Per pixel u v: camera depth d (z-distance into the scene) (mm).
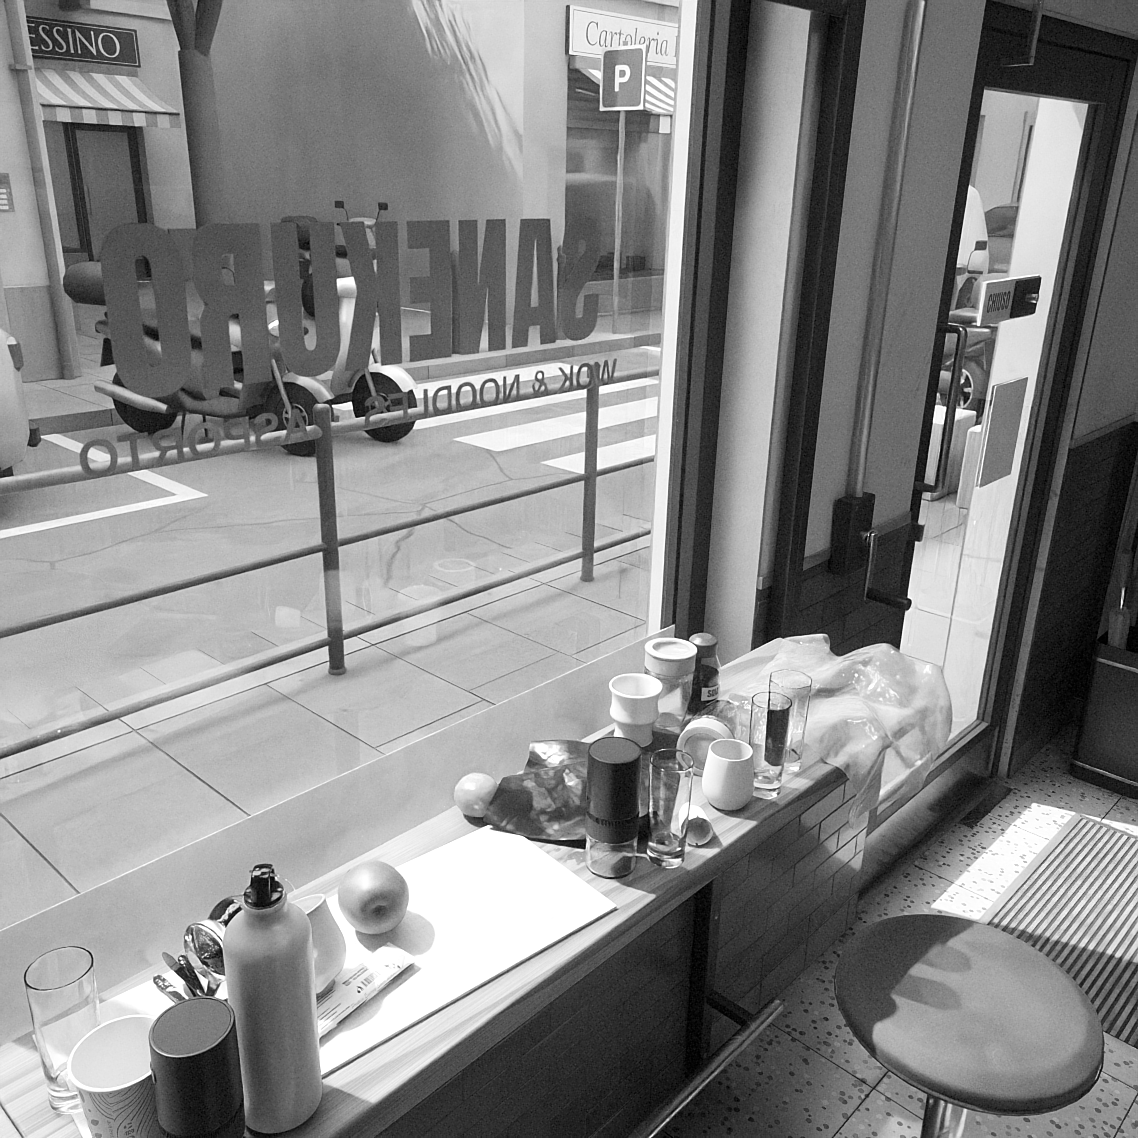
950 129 2071
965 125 2111
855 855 2672
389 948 1144
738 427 1931
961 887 2932
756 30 1726
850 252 1918
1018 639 3292
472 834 1362
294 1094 932
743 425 1923
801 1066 2333
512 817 1376
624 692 1614
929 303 2198
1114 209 2867
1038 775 3492
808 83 1693
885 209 1970
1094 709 3381
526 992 1113
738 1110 2221
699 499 1974
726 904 2213
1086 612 3634
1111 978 2611
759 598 1993
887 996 1471
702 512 1993
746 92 1764
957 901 2875
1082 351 3003
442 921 1205
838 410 2036
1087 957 2681
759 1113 2216
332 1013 1055
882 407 2166
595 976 1903
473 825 1389
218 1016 857
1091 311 2963
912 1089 2285
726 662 2084
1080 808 3317
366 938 1176
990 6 2125
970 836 3159
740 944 2310
